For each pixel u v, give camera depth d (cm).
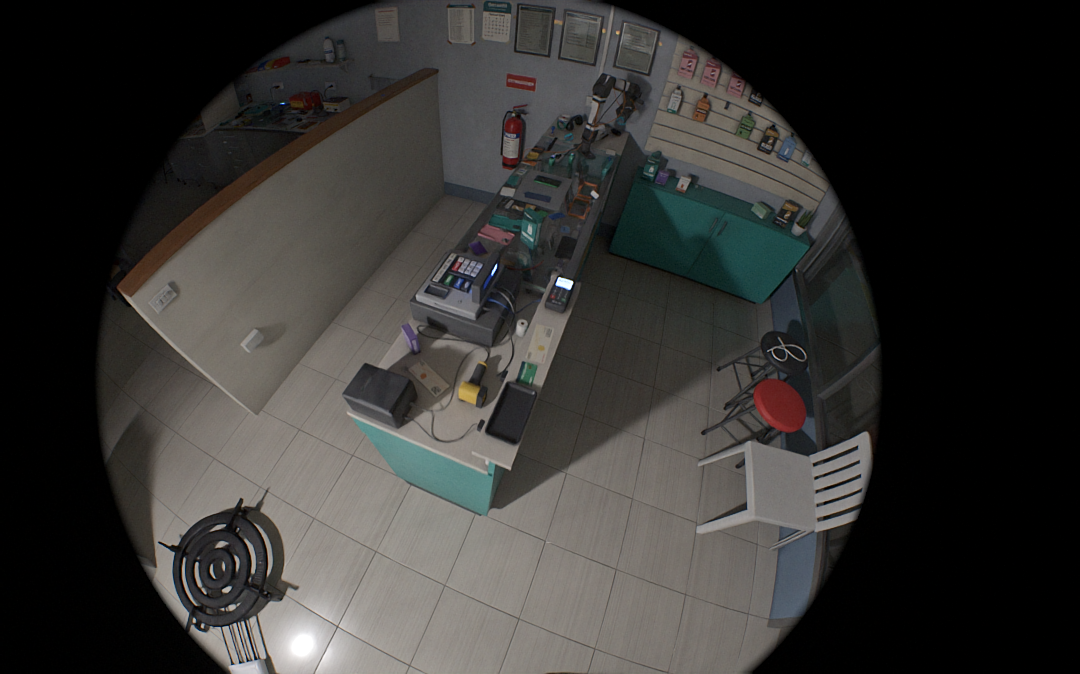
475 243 155.3
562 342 248.1
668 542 179.1
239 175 333.0
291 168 168.4
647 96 210.1
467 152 297.6
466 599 163.4
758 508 146.4
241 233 156.5
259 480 189.2
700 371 239.0
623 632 156.2
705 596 164.2
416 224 314.3
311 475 192.5
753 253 238.9
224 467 191.7
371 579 166.2
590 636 155.4
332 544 173.9
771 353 187.5
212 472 189.6
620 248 285.4
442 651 150.8
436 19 211.8
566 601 163.8
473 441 112.4
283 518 179.1
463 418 116.5
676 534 181.3
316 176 186.6
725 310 272.1
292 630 151.0
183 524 172.5
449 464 118.2
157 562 158.8
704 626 156.3
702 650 150.1
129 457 189.3
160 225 321.4
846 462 136.5
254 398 203.5
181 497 180.3
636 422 216.7
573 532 181.5
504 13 195.9
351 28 230.6
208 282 149.2
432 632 155.0
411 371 125.3
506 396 105.5
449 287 128.9
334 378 226.7
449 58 235.4
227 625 141.1
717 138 210.5
